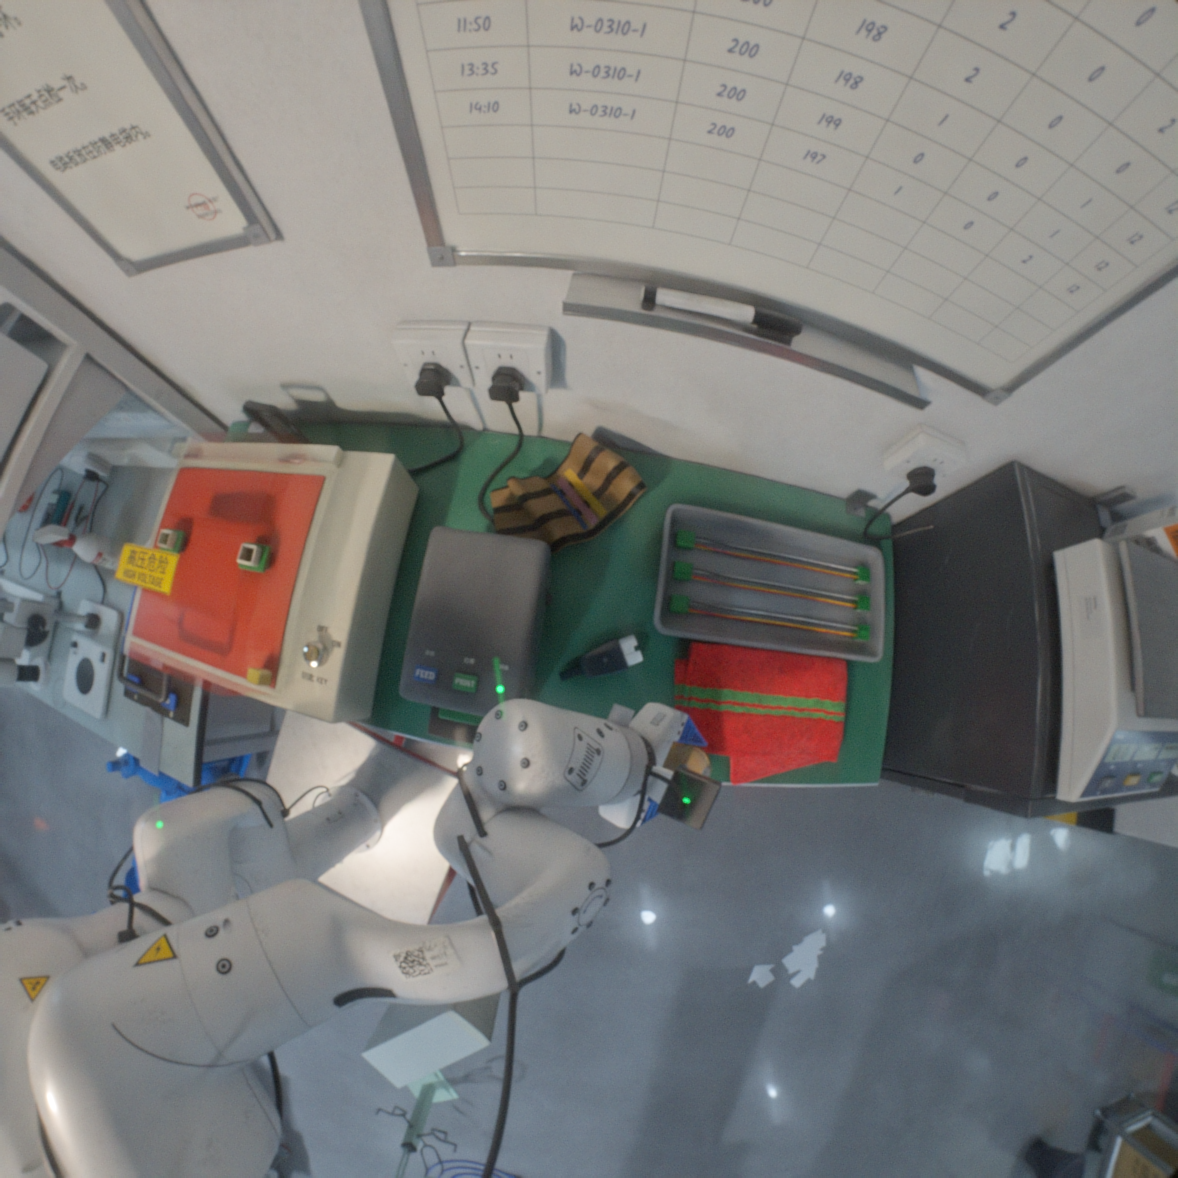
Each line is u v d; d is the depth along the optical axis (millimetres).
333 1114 1000
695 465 627
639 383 480
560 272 331
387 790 644
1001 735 356
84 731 1342
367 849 610
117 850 1227
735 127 168
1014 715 343
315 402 585
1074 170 108
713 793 317
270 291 346
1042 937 1182
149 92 125
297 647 447
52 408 310
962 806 1373
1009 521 388
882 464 508
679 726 413
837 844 1358
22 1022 77
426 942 163
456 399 563
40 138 126
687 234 261
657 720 396
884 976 1201
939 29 84
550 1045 1158
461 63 146
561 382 502
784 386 423
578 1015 1197
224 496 481
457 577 442
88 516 750
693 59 134
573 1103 1079
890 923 1264
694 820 315
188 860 250
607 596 584
